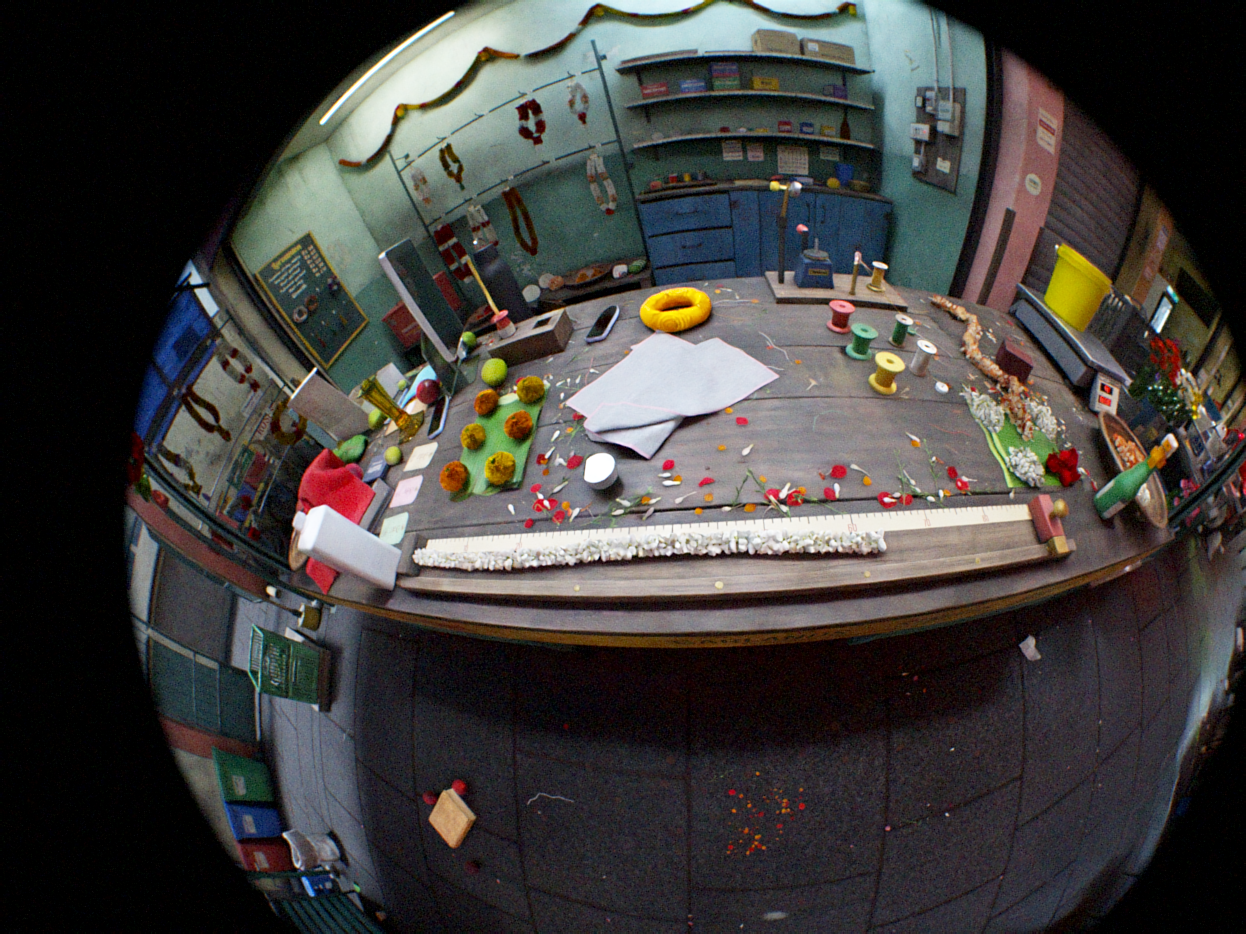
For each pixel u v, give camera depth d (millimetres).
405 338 1717
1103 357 293
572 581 339
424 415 604
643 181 1354
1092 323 408
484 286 452
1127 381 264
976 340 457
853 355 471
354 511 475
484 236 1500
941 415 405
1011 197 359
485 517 429
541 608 358
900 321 436
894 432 401
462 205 1197
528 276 1920
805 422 424
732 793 777
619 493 412
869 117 710
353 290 1125
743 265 1616
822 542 322
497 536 395
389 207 903
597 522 393
